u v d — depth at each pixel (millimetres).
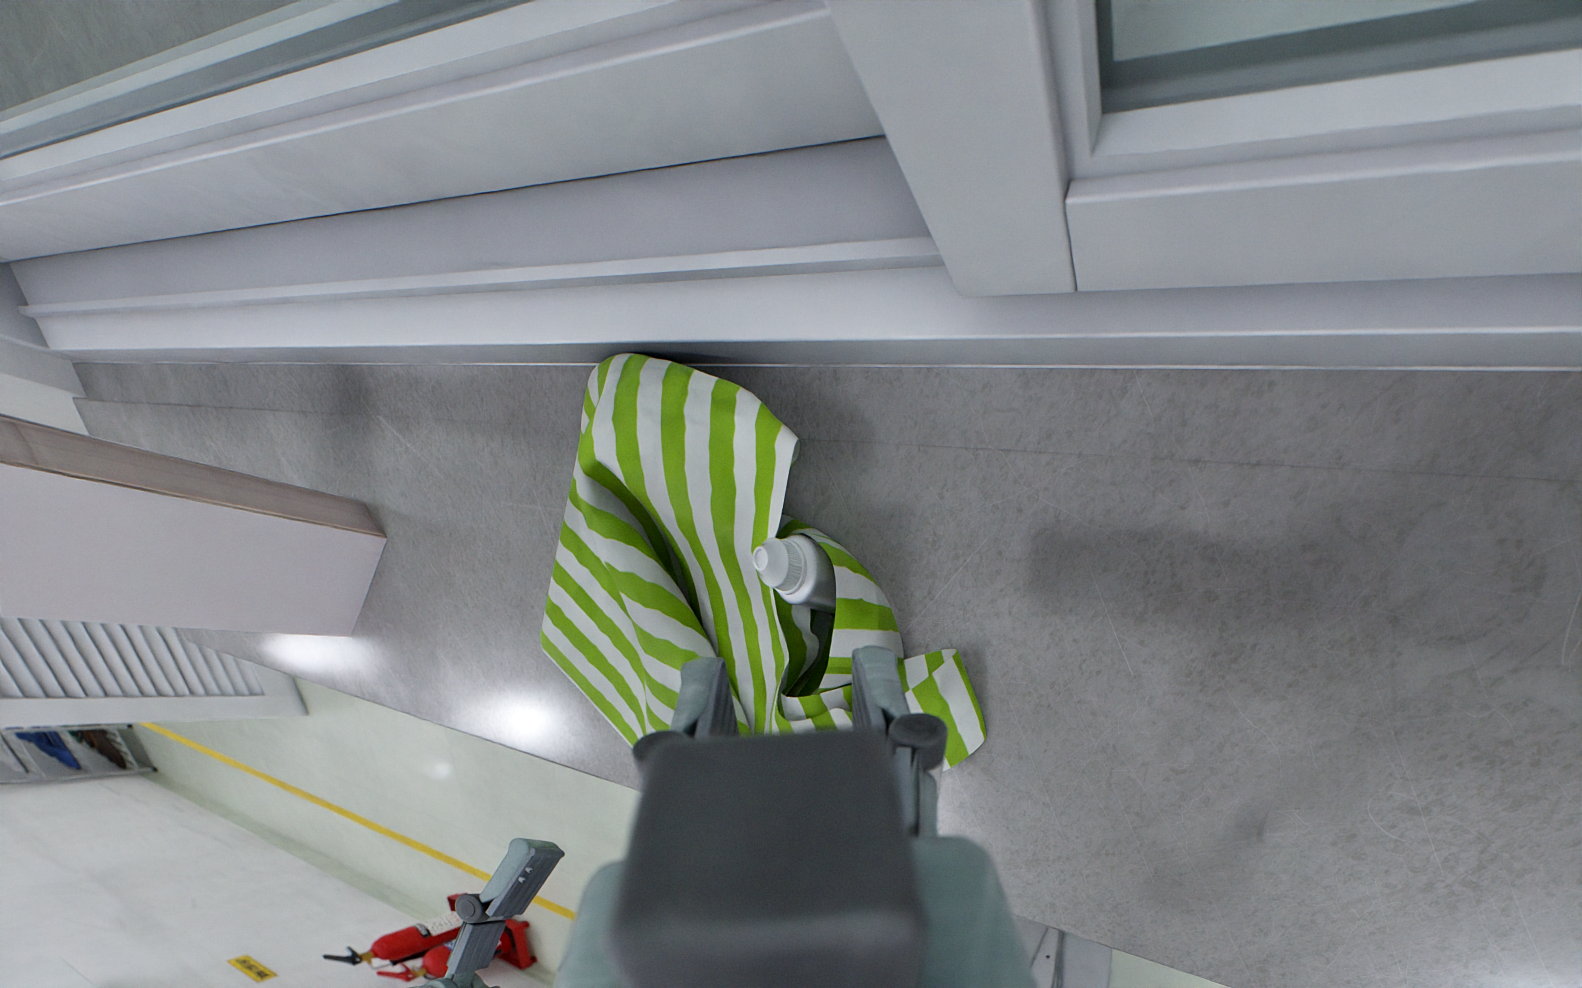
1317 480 187
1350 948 244
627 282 236
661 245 225
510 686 410
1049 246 155
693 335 235
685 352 247
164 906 2431
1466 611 185
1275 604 205
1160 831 257
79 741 3760
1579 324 142
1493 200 120
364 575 419
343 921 2542
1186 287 169
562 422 299
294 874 2825
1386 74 113
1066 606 234
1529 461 166
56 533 300
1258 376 182
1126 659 233
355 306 303
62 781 3320
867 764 61
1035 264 163
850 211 195
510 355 287
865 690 140
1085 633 236
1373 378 172
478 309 272
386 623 442
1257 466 192
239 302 333
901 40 109
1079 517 219
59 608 338
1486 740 196
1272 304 163
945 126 125
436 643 426
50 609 336
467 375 312
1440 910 224
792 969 51
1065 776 265
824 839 53
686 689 144
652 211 222
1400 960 237
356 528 383
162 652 2000
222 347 362
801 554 221
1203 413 192
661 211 220
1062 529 223
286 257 308
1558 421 161
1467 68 106
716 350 240
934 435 228
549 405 298
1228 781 236
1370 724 208
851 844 53
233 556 358
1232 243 143
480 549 364
